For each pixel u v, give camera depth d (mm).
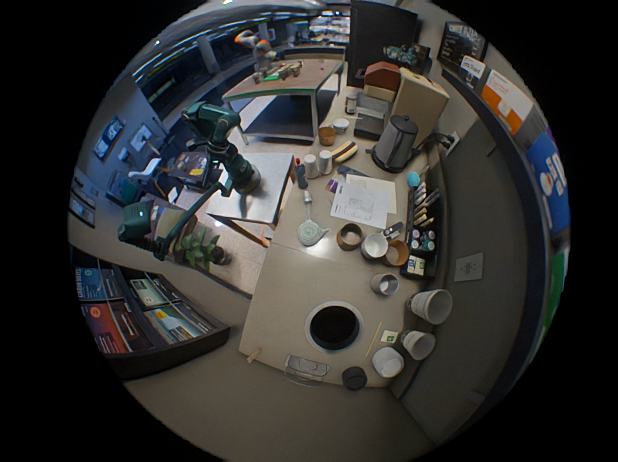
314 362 404
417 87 342
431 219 448
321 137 633
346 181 613
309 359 412
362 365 395
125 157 1227
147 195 1286
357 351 416
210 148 319
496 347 87
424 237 495
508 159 77
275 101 1983
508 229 171
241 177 582
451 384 136
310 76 1149
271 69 1327
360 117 697
